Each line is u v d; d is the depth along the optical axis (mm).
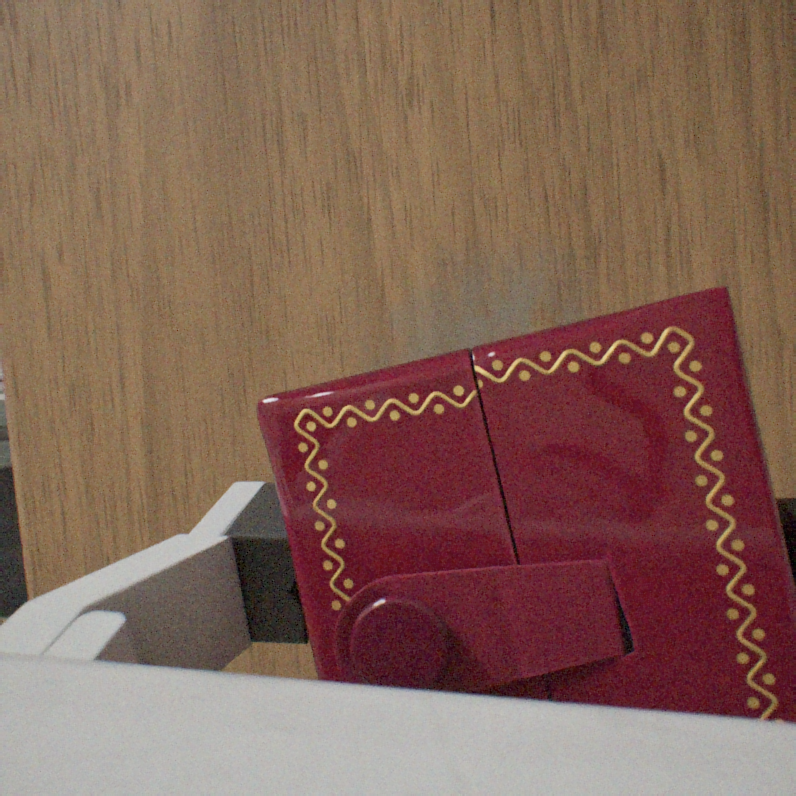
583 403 73
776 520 69
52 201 207
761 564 70
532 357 74
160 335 206
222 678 51
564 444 73
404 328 197
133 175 203
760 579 70
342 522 79
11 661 55
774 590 69
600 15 184
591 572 73
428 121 191
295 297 200
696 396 70
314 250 198
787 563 69
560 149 188
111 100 202
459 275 194
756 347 186
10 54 205
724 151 183
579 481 73
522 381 74
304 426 80
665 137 184
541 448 74
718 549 70
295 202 198
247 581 88
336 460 79
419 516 77
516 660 74
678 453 71
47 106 204
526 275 192
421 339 196
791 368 185
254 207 199
